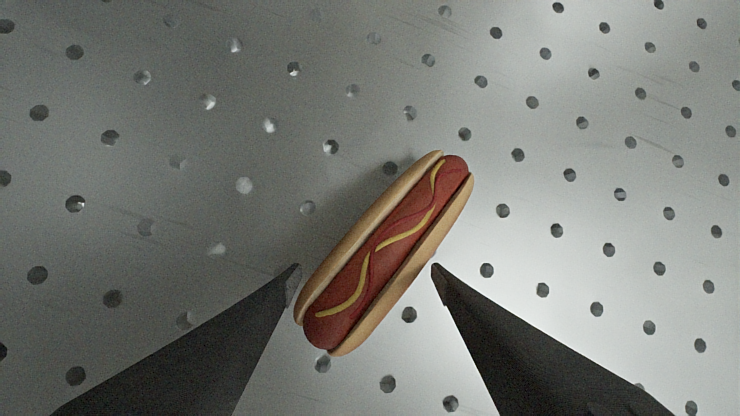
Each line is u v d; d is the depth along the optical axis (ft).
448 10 0.745
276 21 0.674
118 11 0.632
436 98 0.700
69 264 0.559
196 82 0.634
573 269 0.687
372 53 0.694
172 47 0.637
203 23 0.652
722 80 0.816
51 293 0.549
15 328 0.535
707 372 0.696
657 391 0.674
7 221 0.555
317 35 0.682
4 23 0.609
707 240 0.743
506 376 0.224
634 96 0.772
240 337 0.255
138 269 0.573
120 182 0.589
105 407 0.169
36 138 0.580
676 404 0.676
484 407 0.621
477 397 0.622
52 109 0.591
